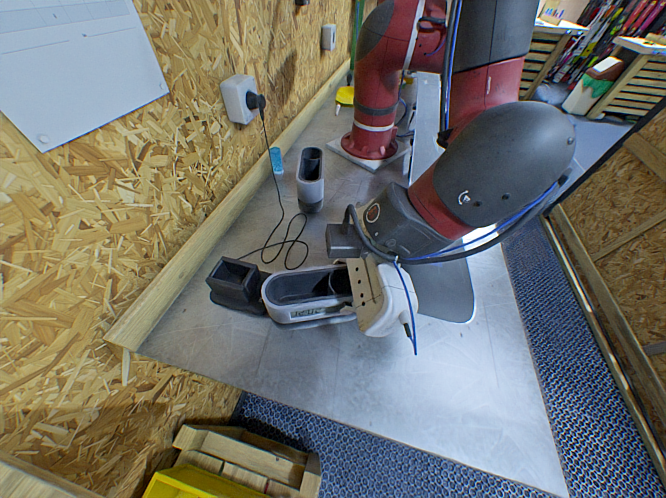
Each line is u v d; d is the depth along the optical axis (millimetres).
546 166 182
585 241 1547
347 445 1018
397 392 367
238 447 631
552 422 1091
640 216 1270
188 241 467
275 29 646
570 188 1763
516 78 272
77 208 301
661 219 1169
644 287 1180
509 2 231
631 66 3002
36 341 291
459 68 279
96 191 317
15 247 254
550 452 328
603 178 1526
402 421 343
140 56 328
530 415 355
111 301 372
